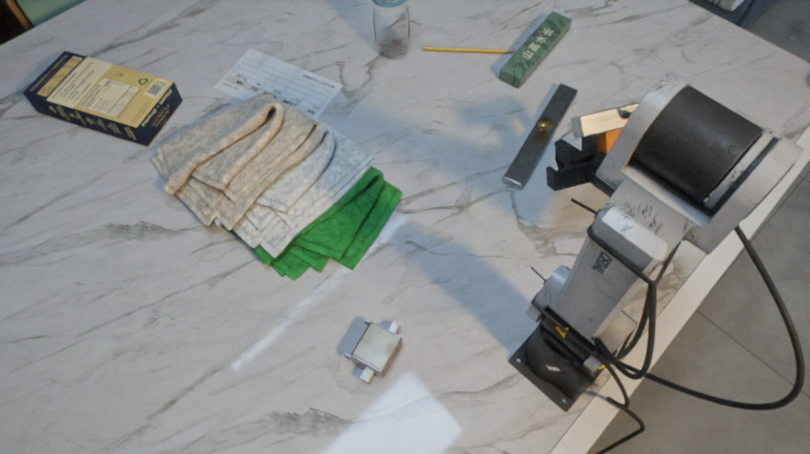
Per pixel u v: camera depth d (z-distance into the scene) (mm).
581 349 585
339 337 730
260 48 1005
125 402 689
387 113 926
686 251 793
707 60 985
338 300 757
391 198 828
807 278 1539
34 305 755
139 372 708
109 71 911
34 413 683
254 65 982
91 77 904
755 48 1000
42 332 736
